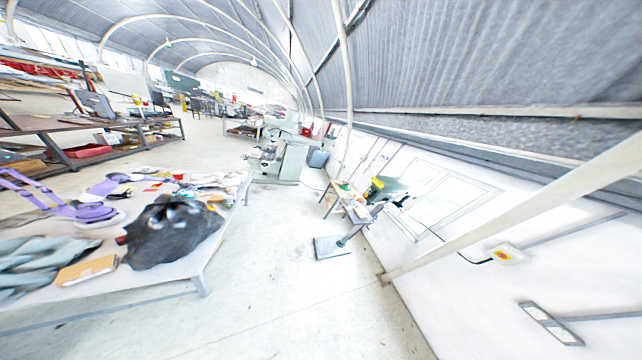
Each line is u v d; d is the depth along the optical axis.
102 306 0.848
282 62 6.454
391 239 1.725
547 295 0.760
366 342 1.064
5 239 0.601
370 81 1.650
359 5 1.213
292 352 0.910
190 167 2.416
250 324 0.966
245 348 0.868
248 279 1.199
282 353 0.894
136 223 0.576
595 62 0.468
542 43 0.551
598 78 0.478
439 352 1.102
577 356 0.662
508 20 0.596
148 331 0.818
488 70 0.714
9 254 0.563
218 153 3.251
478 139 0.820
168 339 0.814
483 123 0.779
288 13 2.574
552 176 0.825
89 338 0.744
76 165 1.631
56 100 3.187
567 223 0.754
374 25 1.255
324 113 4.375
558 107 0.548
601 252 0.665
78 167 1.711
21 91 3.065
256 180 2.571
